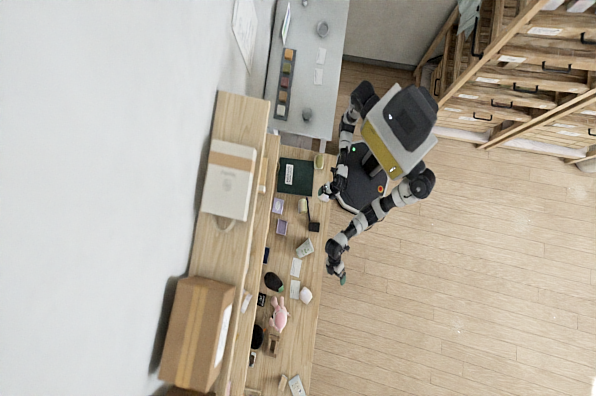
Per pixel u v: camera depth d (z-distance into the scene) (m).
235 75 1.238
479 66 1.538
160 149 0.741
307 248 1.689
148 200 0.718
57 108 0.462
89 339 0.595
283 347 1.713
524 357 2.358
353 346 2.432
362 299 2.463
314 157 1.811
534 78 1.617
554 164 2.481
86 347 0.591
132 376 0.766
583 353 2.342
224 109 1.033
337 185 1.521
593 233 2.416
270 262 1.765
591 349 2.342
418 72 2.470
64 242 0.505
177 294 0.850
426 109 0.957
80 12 0.483
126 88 0.598
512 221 2.456
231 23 1.121
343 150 1.583
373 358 2.415
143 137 0.668
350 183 2.301
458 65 1.817
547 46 1.448
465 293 2.423
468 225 2.471
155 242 0.776
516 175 2.489
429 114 0.953
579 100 1.716
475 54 1.490
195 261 0.987
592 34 1.265
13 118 0.407
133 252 0.689
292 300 1.736
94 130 0.533
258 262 1.332
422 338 2.408
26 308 0.460
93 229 0.561
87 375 0.607
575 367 2.335
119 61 0.572
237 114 1.028
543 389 2.332
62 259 0.506
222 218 0.996
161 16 0.685
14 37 0.398
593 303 2.370
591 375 2.326
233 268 0.977
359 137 2.598
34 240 0.455
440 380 2.373
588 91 1.593
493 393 2.346
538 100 1.761
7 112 0.399
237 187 0.958
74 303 0.545
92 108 0.523
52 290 0.497
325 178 1.794
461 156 2.529
